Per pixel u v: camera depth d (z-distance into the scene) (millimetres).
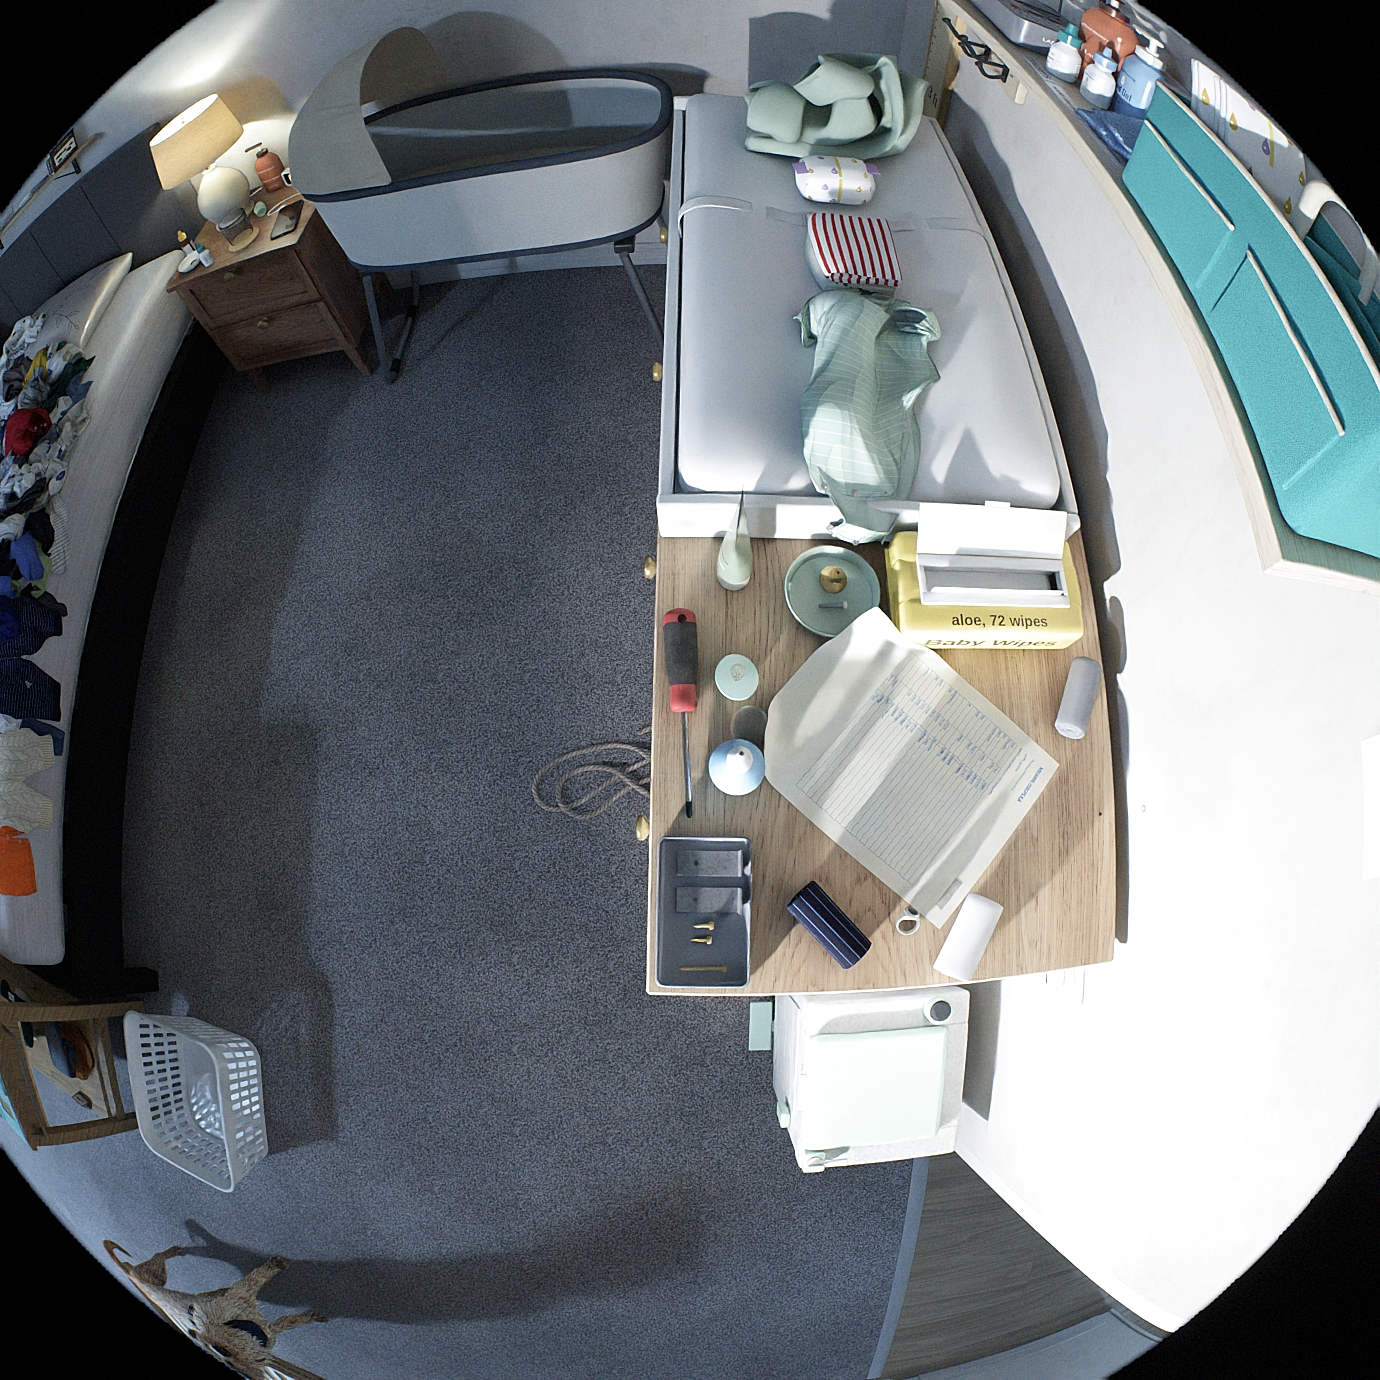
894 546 720
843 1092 916
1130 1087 573
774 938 675
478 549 1753
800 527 747
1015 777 703
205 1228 1261
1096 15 274
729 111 872
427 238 1311
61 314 1264
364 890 1551
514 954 1509
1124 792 703
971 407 717
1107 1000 673
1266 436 262
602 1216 1337
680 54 1214
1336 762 352
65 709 1294
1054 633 687
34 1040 1186
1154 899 614
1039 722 717
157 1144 1167
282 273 1433
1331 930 323
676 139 913
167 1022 1296
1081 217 653
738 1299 1255
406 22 994
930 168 824
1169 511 602
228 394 1952
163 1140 1202
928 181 817
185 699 1686
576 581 1722
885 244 752
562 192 1221
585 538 1749
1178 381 545
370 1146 1383
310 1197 1332
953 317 750
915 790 705
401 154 1405
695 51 1203
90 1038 1209
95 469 1339
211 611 1748
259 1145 1324
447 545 1760
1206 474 526
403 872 1561
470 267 1957
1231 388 288
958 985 1192
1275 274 211
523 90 1276
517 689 1660
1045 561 700
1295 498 250
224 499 1841
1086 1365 742
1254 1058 377
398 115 1276
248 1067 1365
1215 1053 441
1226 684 517
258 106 1126
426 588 1733
